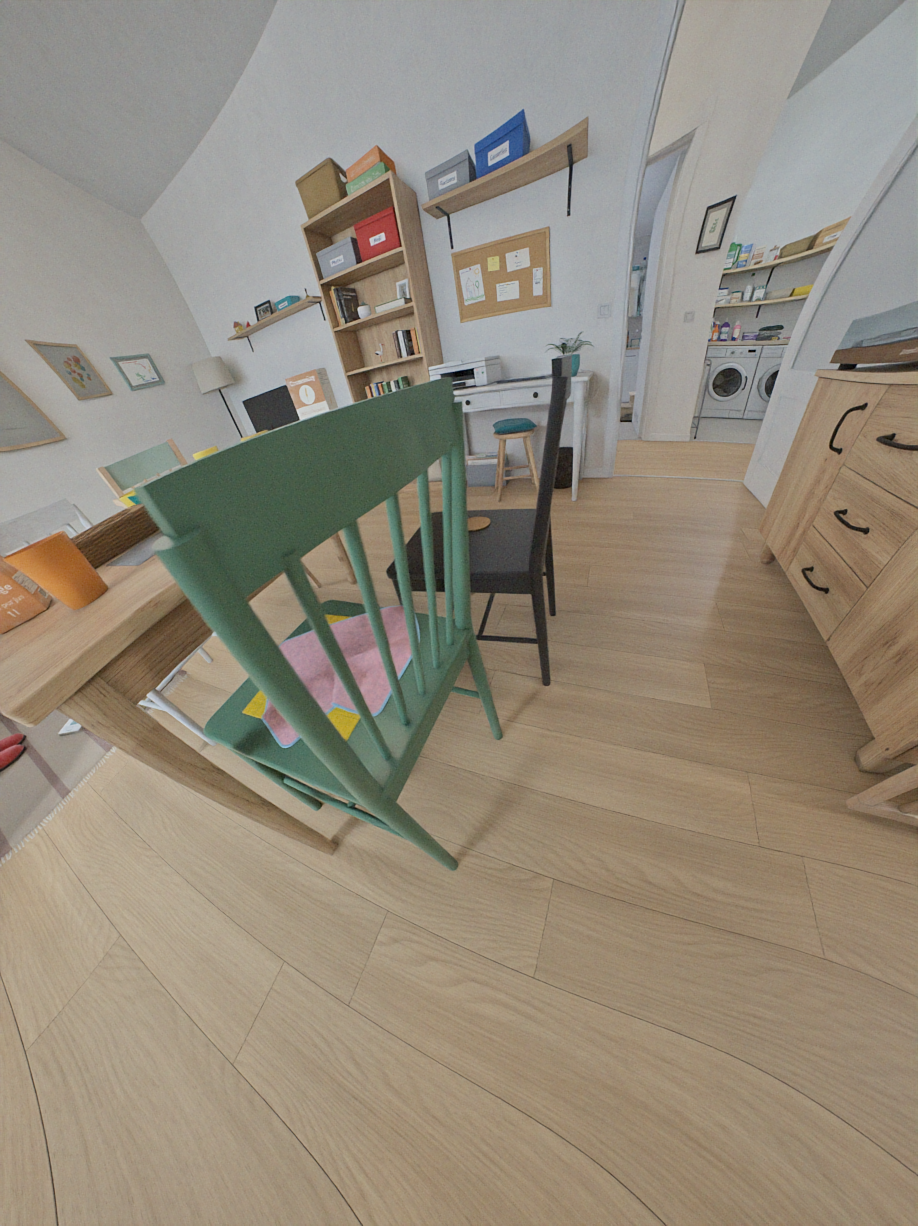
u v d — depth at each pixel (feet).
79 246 5.798
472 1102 1.492
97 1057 1.785
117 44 4.470
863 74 7.413
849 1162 1.253
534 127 4.034
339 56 4.262
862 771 2.312
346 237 5.571
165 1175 1.469
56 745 4.042
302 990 1.946
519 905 2.178
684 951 1.819
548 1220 1.238
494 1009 1.781
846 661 2.470
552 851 2.396
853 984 1.545
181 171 5.648
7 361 5.261
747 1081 1.392
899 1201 1.215
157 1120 1.580
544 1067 1.555
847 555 2.545
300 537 0.672
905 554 1.956
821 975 1.591
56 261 5.598
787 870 1.991
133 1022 1.872
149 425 7.596
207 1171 1.450
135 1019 1.882
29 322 5.404
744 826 2.253
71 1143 1.600
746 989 1.622
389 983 1.941
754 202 8.468
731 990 1.635
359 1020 1.808
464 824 2.642
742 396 11.026
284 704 0.776
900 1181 1.234
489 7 3.730
